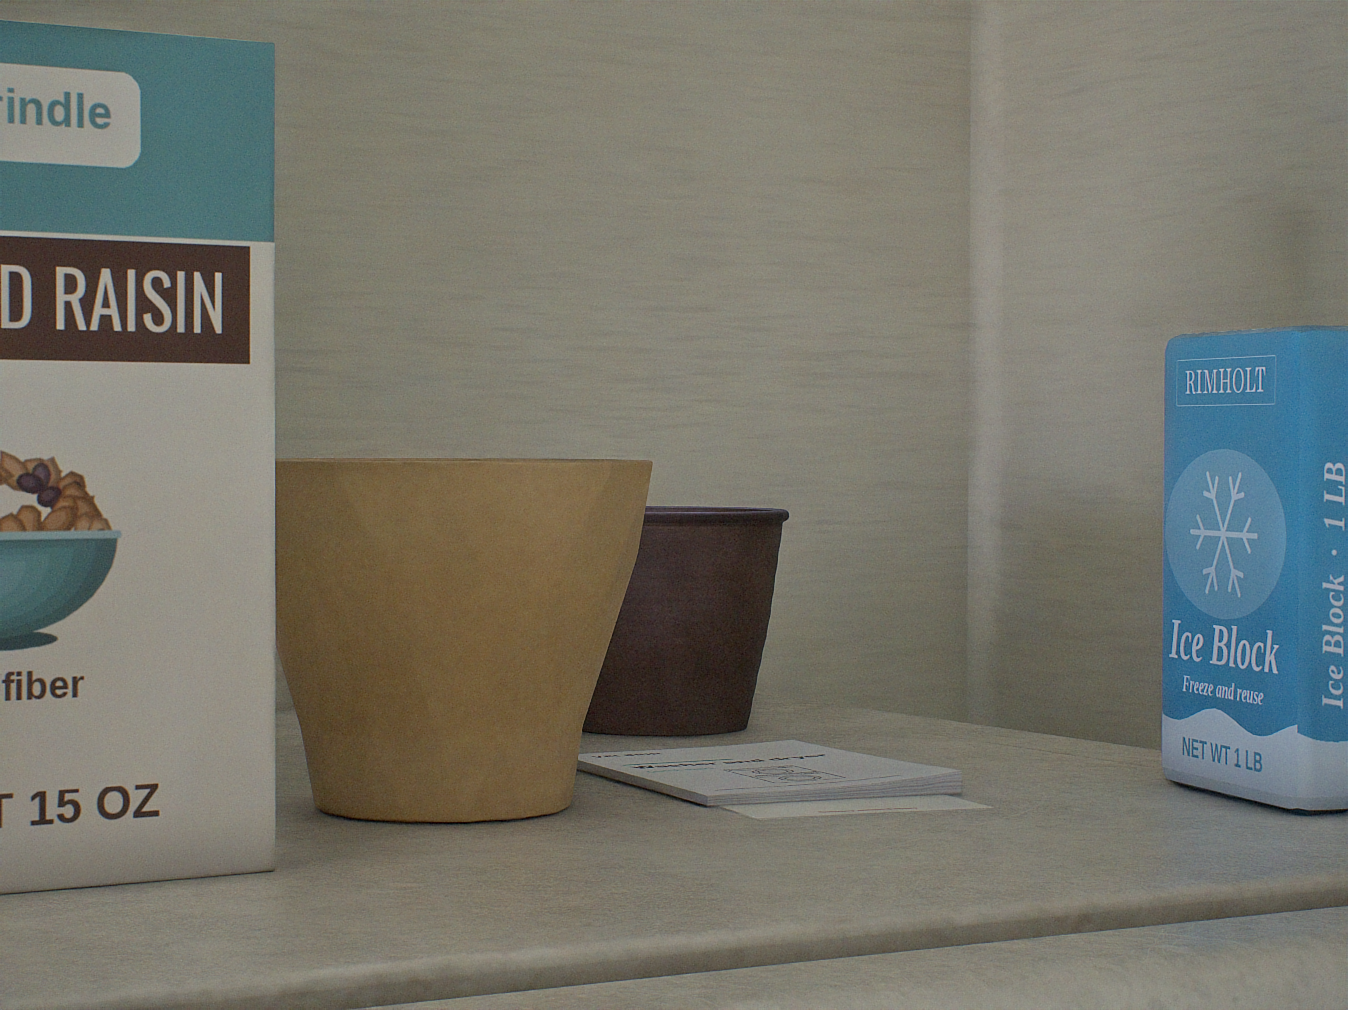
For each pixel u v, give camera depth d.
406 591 1.012
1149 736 1.648
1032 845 0.988
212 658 0.909
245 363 0.913
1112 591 1.675
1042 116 1.725
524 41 1.608
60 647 0.882
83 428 0.884
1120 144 1.665
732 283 1.679
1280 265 1.555
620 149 1.640
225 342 0.909
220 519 0.910
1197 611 1.134
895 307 1.737
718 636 1.338
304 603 1.031
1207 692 1.126
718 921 0.831
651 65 1.649
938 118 1.749
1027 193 1.738
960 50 1.756
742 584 1.342
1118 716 1.671
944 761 1.243
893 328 1.736
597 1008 0.730
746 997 0.748
